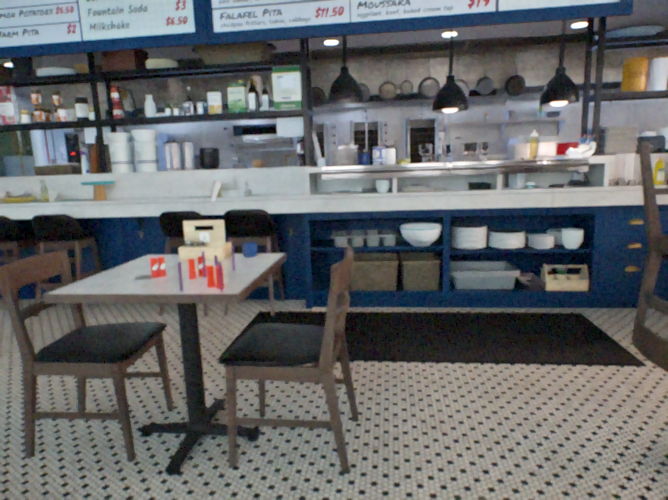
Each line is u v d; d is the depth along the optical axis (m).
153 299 1.539
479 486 1.646
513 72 5.150
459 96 3.409
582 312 3.432
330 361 1.669
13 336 3.362
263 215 3.559
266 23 3.144
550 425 2.004
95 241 4.064
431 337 3.038
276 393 2.375
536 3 2.921
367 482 1.688
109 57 3.971
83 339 1.967
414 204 3.461
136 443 1.983
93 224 4.137
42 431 2.102
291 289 4.013
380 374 2.546
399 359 2.717
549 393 2.275
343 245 3.637
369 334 3.131
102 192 3.975
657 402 2.158
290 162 6.902
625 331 3.035
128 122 4.027
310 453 1.870
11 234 3.878
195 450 1.918
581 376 2.439
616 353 2.691
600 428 1.969
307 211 3.571
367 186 3.857
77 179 4.164
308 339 1.877
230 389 1.739
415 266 3.620
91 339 1.961
